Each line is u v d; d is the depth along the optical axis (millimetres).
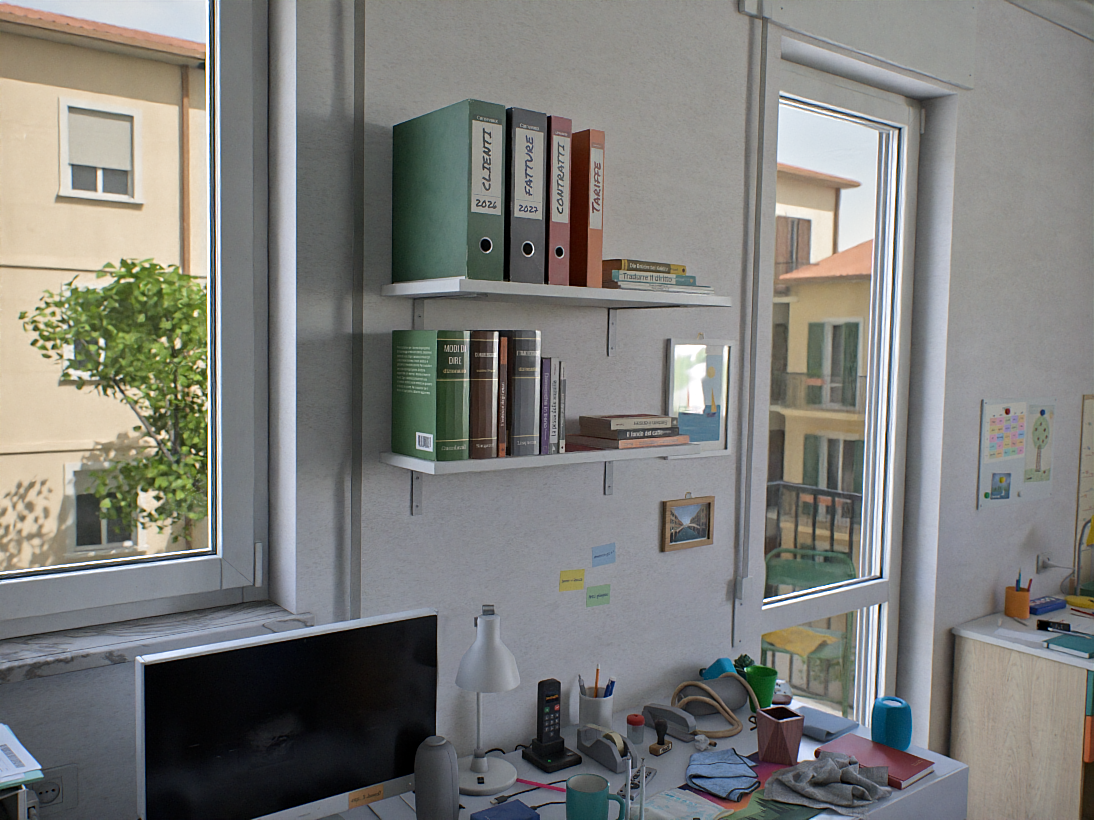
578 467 2291
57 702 1621
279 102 1871
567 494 2276
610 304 2142
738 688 2406
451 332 1812
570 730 2299
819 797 1948
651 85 2356
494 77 2076
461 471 1826
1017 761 3202
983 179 3330
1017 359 3557
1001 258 3439
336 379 1895
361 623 1746
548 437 1975
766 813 1899
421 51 1964
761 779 2048
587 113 2239
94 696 1657
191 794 1576
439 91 1995
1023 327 3569
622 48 2292
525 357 1925
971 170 3279
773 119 2640
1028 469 3643
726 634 2657
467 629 2125
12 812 1334
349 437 1920
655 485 2452
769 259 2667
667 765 2116
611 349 2326
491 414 1879
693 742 2242
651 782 2032
